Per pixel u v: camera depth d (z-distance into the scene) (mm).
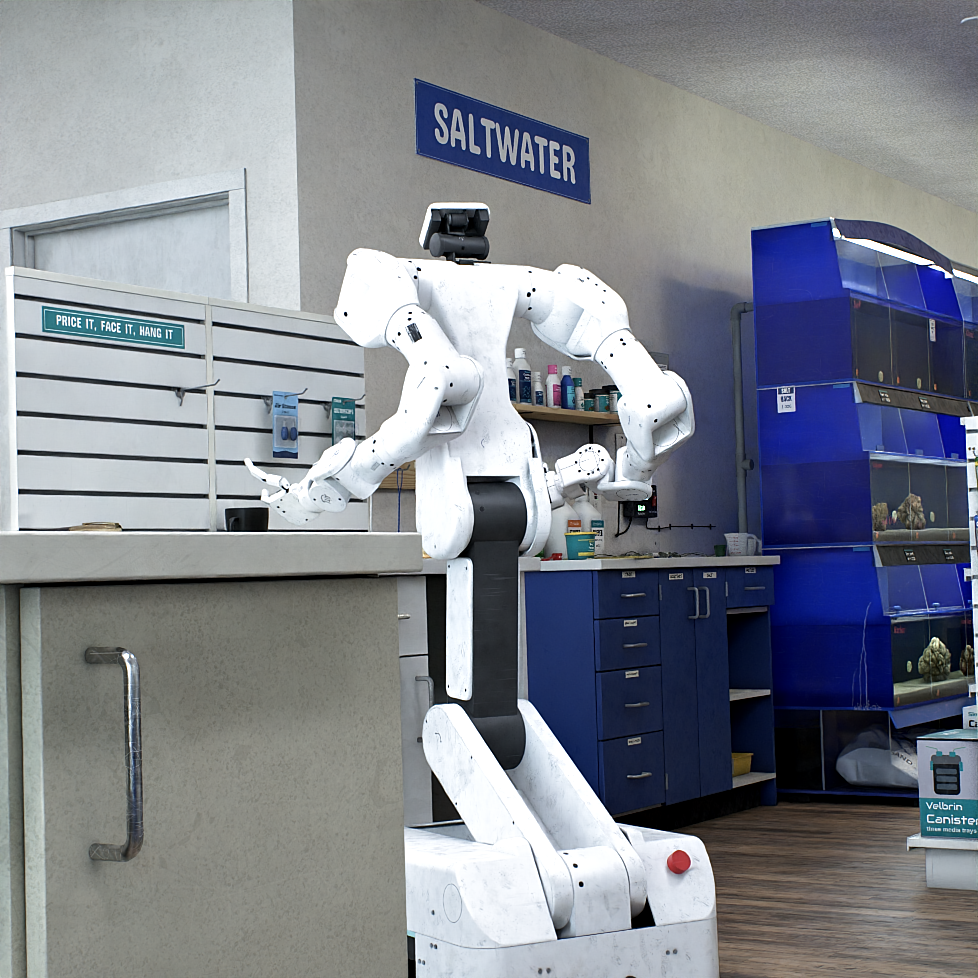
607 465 4042
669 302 7524
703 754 6531
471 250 3799
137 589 1324
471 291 3744
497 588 3690
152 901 1322
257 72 5674
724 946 4460
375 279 3553
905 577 8180
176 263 5932
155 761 1331
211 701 1382
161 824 1333
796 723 7331
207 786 1374
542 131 6758
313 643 1484
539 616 6091
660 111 7536
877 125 8448
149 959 1316
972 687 5140
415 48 6131
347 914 1503
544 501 3713
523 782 3721
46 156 6128
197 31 5801
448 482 3630
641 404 3769
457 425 3565
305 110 5637
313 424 4583
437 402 3464
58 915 1248
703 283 7782
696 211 7759
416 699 4082
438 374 3450
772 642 7171
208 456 4262
